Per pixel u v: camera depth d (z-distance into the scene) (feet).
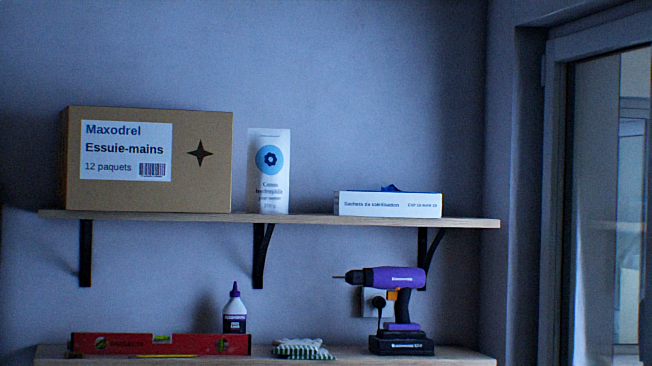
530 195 10.696
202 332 10.891
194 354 10.172
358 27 11.169
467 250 11.371
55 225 10.641
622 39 9.082
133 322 10.772
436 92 11.313
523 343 10.683
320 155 11.100
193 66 10.875
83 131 9.613
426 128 11.294
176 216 9.859
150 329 10.801
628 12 9.161
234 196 10.947
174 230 10.842
